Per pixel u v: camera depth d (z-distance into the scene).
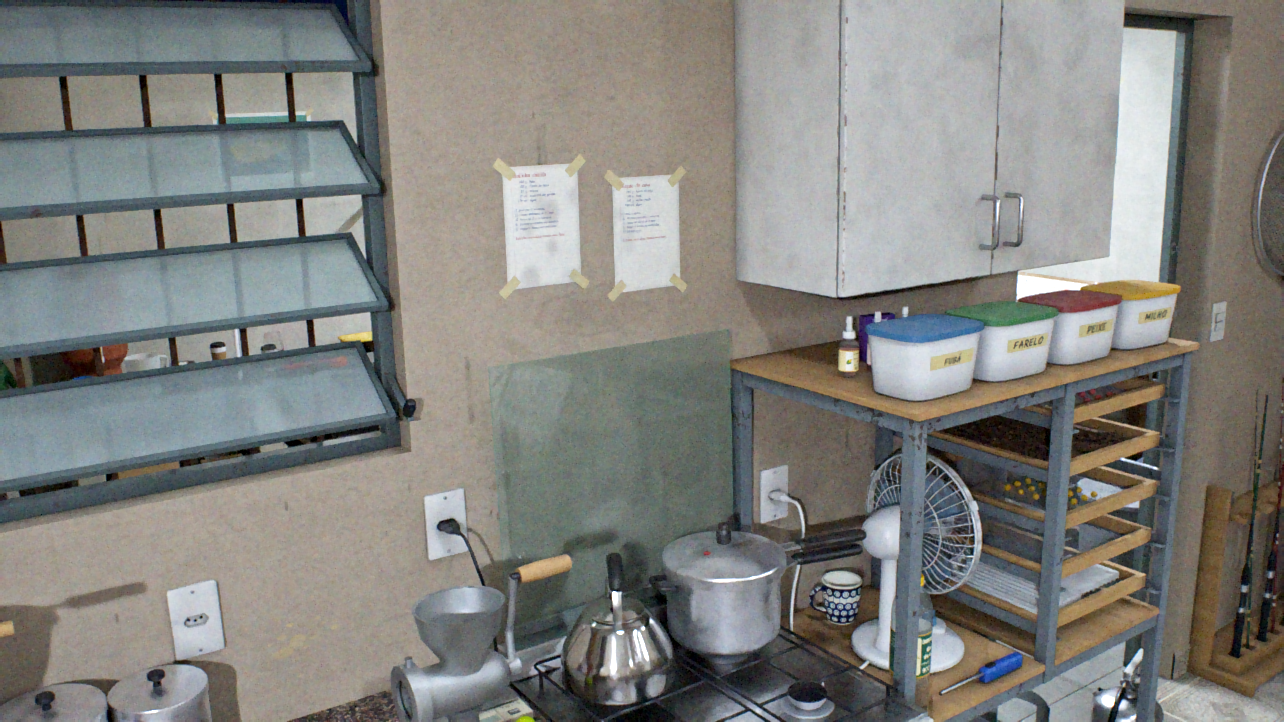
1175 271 3.292
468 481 1.900
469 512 1.912
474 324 1.853
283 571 1.738
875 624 2.284
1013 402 1.930
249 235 4.658
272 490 1.704
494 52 1.785
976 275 2.109
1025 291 4.698
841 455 2.419
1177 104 3.165
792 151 1.964
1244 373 3.419
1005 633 2.275
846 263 1.904
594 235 1.957
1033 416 2.119
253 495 1.688
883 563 2.139
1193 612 3.510
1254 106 3.176
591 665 1.777
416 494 1.848
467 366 1.860
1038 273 4.706
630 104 1.950
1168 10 2.840
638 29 1.932
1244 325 3.364
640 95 1.959
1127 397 2.196
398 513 1.835
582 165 1.917
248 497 1.684
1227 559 3.582
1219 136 3.117
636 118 1.963
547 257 1.909
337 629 1.809
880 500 2.207
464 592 1.524
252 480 1.698
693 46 2.005
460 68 1.757
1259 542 3.700
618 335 2.025
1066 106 2.179
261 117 4.596
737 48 2.047
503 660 1.509
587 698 1.786
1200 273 3.230
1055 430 2.045
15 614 1.519
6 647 1.519
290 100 1.739
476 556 1.936
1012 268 2.169
